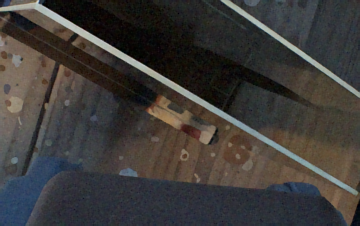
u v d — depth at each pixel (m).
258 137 0.248
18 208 0.105
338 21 0.420
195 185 0.062
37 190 0.112
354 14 0.406
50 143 0.387
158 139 0.416
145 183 0.061
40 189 0.113
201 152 0.432
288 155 0.256
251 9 0.431
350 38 0.403
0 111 0.371
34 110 0.380
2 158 0.376
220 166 0.440
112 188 0.059
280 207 0.059
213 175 0.439
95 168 0.402
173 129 0.420
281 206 0.059
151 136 0.414
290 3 0.442
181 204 0.058
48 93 0.384
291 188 0.126
